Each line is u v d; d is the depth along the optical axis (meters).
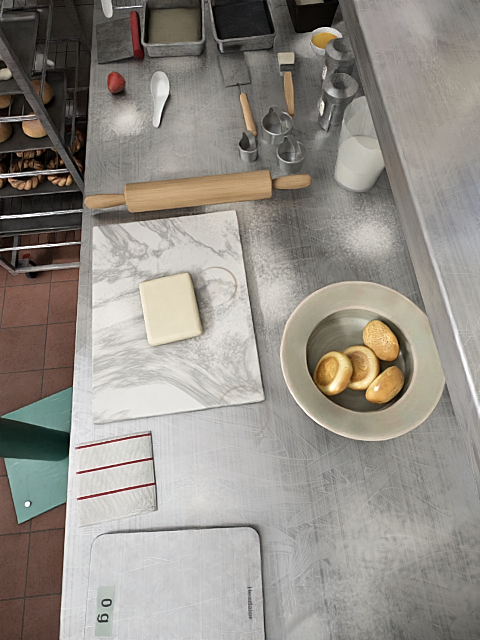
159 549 0.613
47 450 1.356
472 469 0.205
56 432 1.440
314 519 0.645
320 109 0.910
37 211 1.558
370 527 0.641
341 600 0.606
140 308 0.762
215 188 0.816
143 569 0.603
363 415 0.619
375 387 0.626
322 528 0.641
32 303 1.768
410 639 0.588
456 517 0.645
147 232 0.823
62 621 0.599
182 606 0.586
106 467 0.669
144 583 0.597
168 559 0.608
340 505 0.652
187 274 0.765
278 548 0.631
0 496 1.489
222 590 0.593
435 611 0.600
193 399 0.700
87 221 0.853
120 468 0.667
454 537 0.634
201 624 0.578
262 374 0.731
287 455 0.681
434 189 0.242
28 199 1.578
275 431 0.695
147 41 1.023
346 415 0.618
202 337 0.741
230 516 0.648
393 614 0.599
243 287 0.776
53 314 1.748
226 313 0.757
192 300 0.745
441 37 0.290
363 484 0.663
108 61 1.020
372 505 0.652
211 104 0.970
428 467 0.672
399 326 0.674
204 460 0.679
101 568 0.604
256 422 0.701
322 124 0.930
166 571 0.602
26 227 1.532
